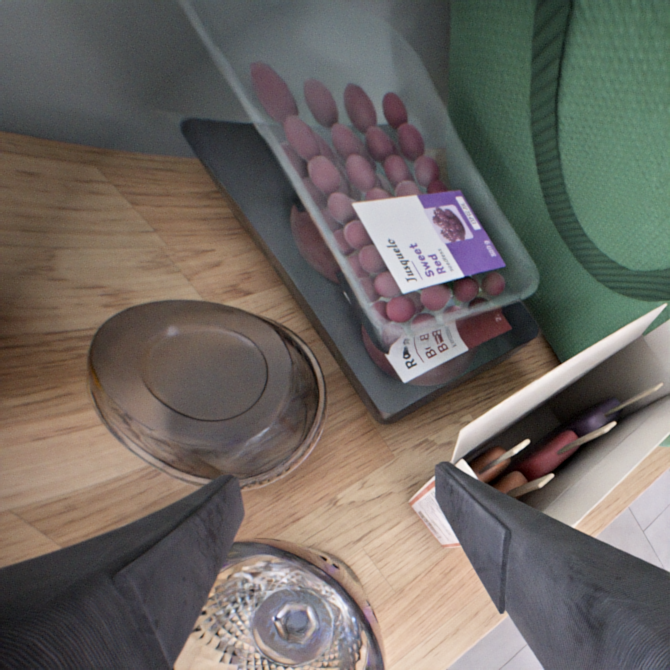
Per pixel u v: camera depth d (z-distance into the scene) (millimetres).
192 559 56
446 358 264
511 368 340
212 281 235
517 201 261
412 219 196
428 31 268
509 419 180
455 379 267
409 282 192
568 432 249
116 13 206
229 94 239
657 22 153
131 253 219
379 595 271
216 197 242
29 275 202
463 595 300
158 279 223
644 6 153
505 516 69
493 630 1231
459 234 209
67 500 195
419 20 261
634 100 171
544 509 188
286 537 245
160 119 235
